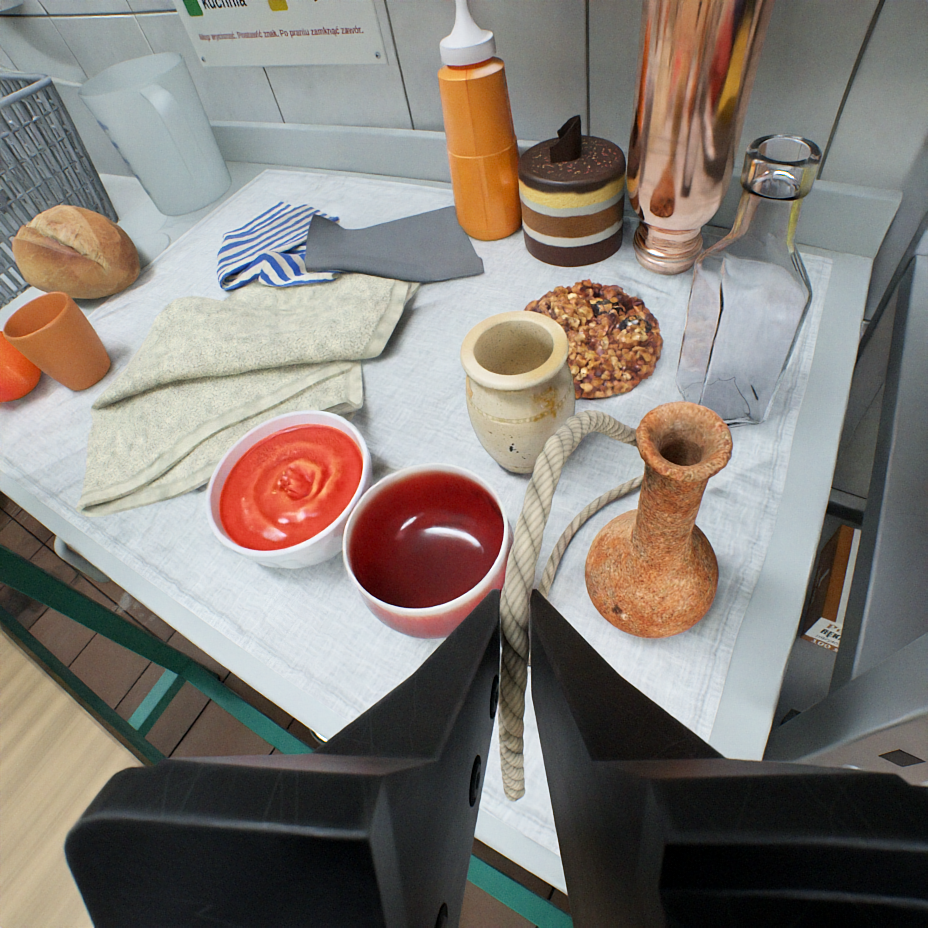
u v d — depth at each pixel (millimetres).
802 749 250
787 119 399
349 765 55
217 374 398
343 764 56
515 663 114
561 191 406
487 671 97
